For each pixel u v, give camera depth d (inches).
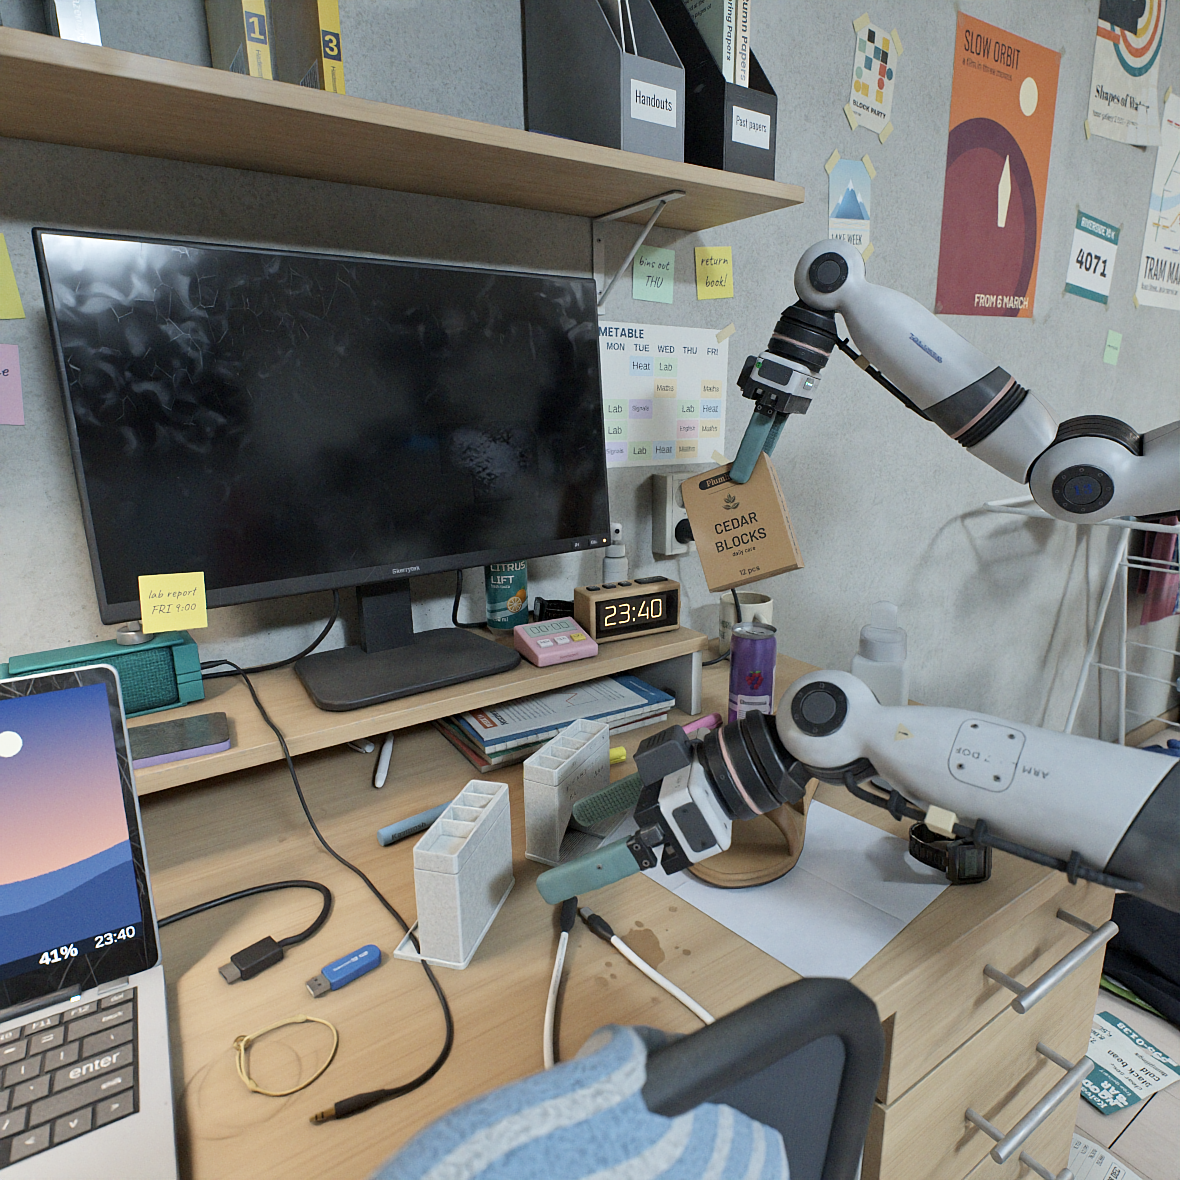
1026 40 56.74
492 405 32.58
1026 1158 31.40
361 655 33.24
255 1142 16.43
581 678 33.13
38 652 27.49
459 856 20.71
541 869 25.74
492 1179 9.04
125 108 23.66
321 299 28.04
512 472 33.51
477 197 34.88
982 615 69.40
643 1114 10.14
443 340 30.98
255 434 27.22
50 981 19.49
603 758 28.21
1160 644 95.31
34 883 19.58
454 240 35.60
